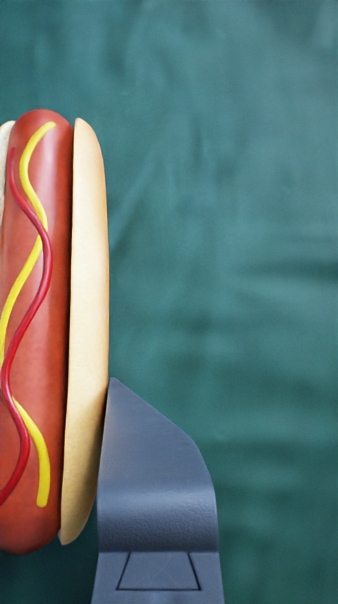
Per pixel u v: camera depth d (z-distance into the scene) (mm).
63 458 129
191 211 169
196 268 163
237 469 147
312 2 189
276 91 180
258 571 139
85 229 137
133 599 60
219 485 146
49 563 142
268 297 160
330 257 162
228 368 155
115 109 180
